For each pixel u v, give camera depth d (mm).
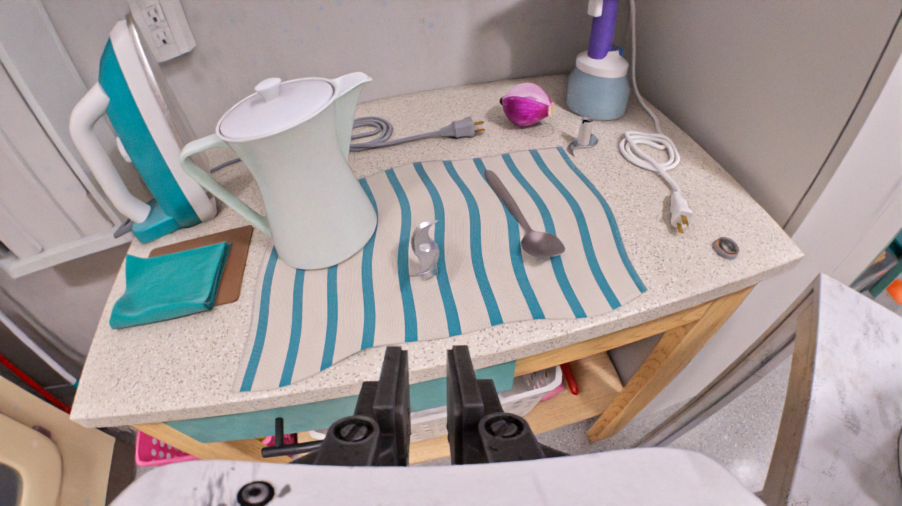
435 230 437
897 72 235
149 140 379
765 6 358
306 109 303
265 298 383
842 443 239
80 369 1051
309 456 78
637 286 368
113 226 594
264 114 298
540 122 588
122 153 381
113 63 318
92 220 566
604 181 483
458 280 388
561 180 485
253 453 537
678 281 370
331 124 334
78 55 440
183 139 401
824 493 216
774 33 361
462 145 552
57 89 411
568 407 946
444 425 810
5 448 511
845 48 276
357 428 84
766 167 440
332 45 586
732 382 534
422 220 448
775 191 434
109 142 548
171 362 333
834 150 330
